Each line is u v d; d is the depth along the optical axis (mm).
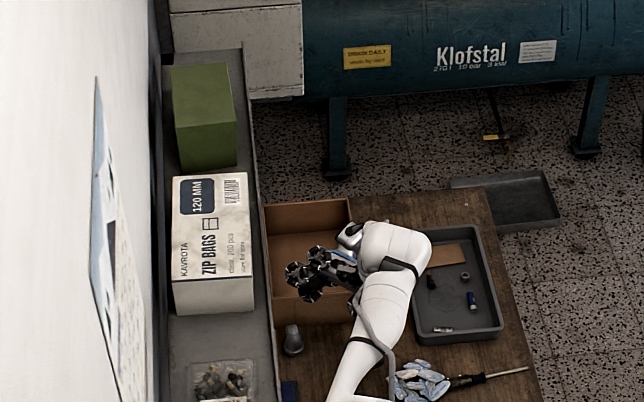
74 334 1002
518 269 3779
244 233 1921
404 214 2767
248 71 2728
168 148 2190
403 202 2794
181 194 1984
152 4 2503
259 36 2655
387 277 1657
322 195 4018
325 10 3583
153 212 2017
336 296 2475
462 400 2406
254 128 4253
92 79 1299
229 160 2141
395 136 4214
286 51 2696
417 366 2437
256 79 2750
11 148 796
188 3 2564
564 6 3634
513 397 2409
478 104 4327
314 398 2415
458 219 2754
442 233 2678
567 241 3859
